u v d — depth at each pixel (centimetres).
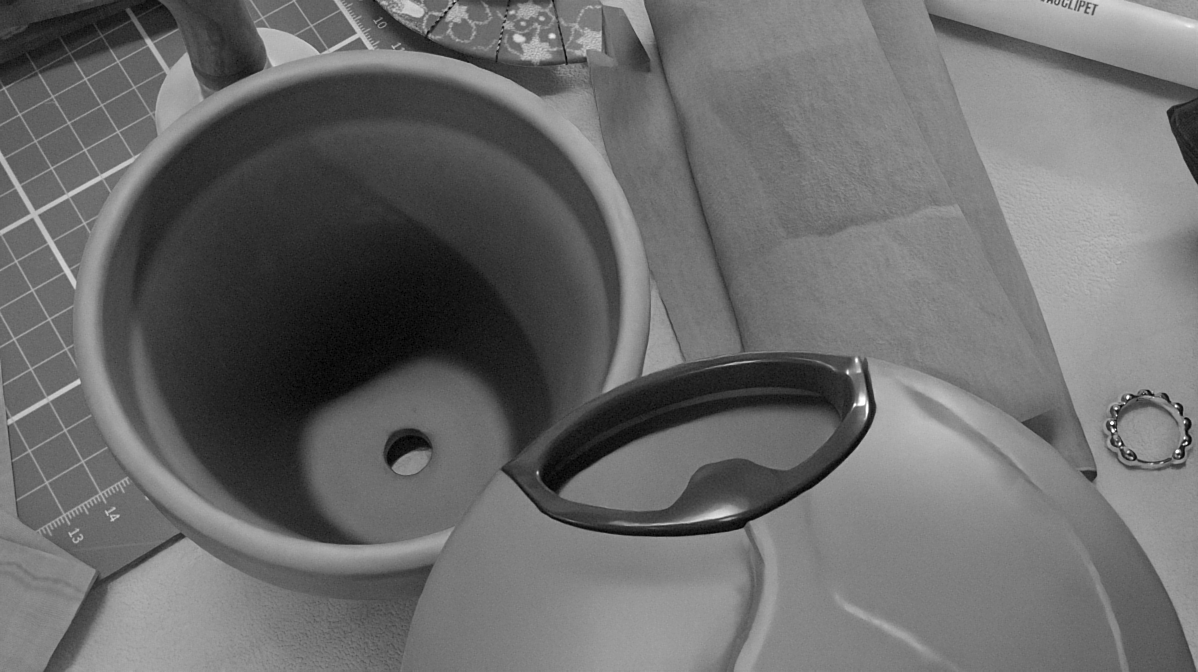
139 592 44.2
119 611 44.0
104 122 49.3
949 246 43.7
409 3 49.2
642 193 47.9
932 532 29.1
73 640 43.7
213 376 40.6
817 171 44.6
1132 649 28.8
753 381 32.1
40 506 44.8
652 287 47.0
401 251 42.7
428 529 43.7
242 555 34.1
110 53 50.2
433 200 41.0
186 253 39.0
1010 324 42.9
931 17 50.0
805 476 29.6
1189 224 47.1
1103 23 47.8
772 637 27.9
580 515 29.6
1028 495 30.0
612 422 31.8
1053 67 49.2
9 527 44.4
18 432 45.7
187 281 39.2
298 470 44.1
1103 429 44.7
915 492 29.5
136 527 44.5
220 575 44.2
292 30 50.3
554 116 37.4
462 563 29.6
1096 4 47.9
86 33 50.5
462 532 30.1
